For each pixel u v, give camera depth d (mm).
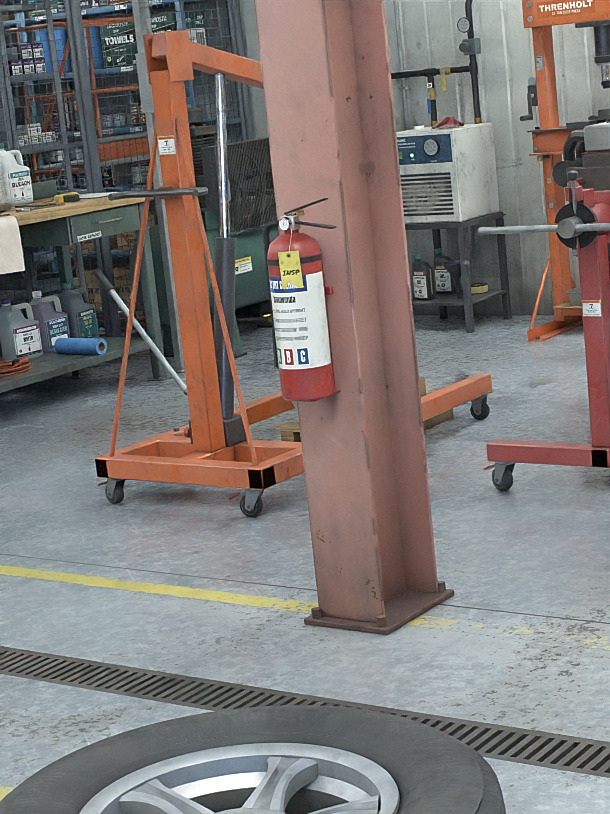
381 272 4429
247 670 4164
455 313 9319
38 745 3823
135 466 5801
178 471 5693
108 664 4311
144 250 8140
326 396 4180
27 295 8487
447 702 3826
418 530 4540
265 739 2545
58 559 5318
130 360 8945
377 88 4314
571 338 8231
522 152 8872
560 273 8394
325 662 4162
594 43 8053
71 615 4741
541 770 3416
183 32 5589
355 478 4298
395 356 4461
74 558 5310
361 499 4301
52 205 7723
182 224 5647
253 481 5516
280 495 5821
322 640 4323
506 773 3420
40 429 7380
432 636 4267
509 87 8843
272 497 5805
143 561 5198
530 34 8704
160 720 3898
